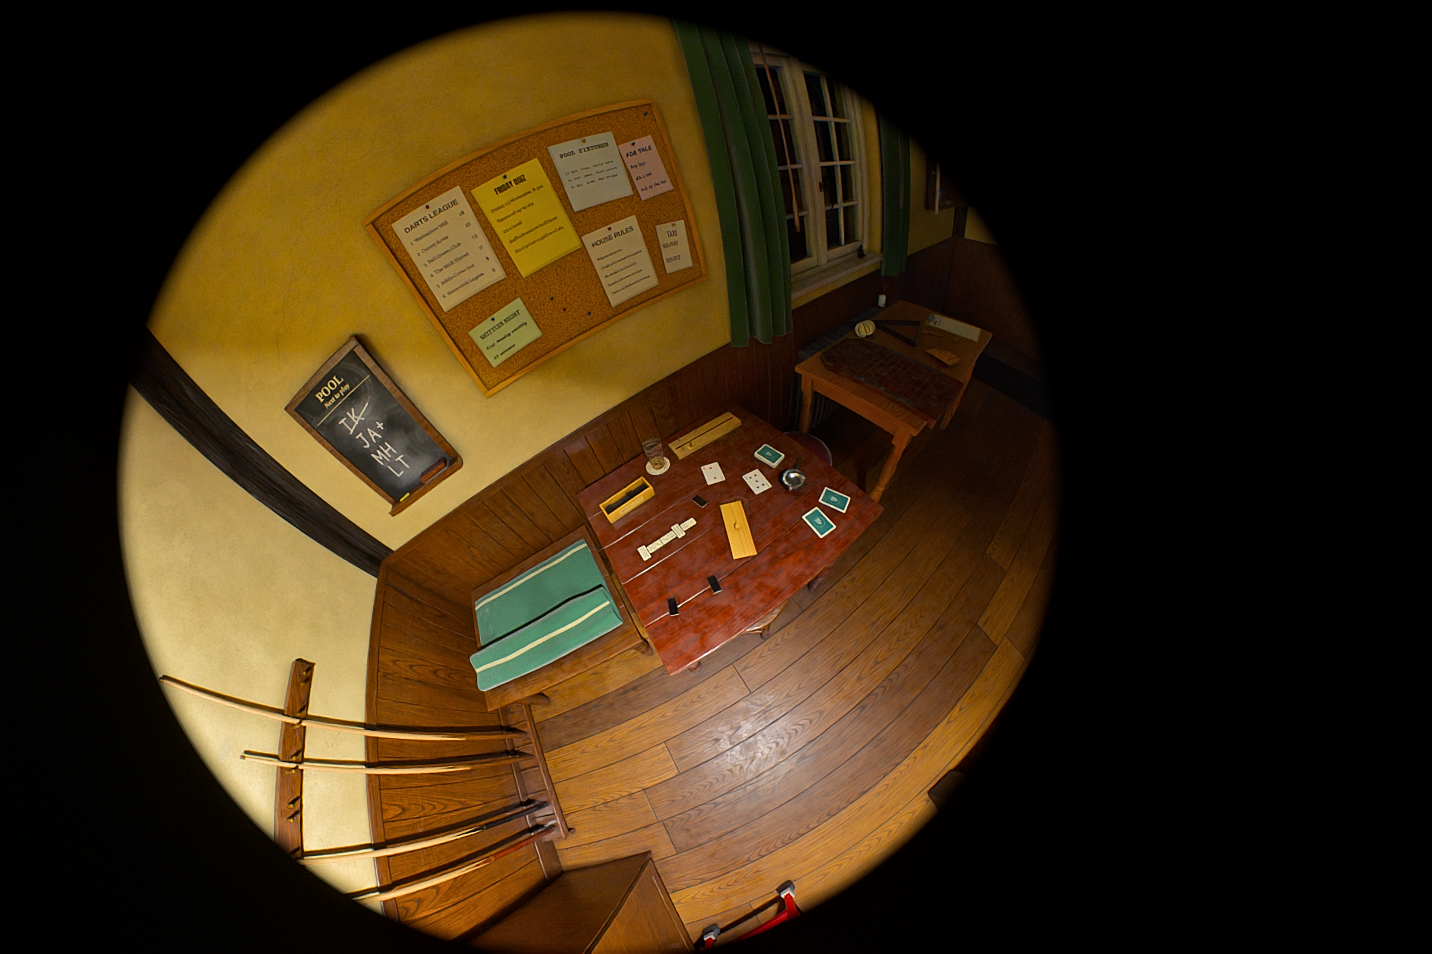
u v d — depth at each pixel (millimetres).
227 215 269
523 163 521
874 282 1162
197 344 396
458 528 1225
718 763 875
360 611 906
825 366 1027
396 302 647
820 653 976
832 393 1036
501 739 1125
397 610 1097
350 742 548
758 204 652
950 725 489
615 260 778
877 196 799
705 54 320
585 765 1056
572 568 1281
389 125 340
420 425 869
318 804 339
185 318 336
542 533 1434
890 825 392
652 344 1026
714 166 597
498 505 1231
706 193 704
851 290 1152
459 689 1137
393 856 373
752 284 929
